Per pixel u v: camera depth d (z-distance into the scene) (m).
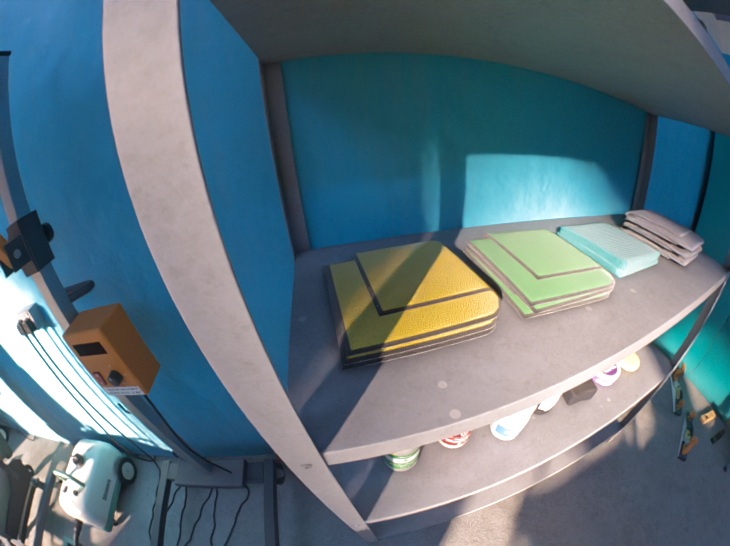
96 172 0.384
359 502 0.487
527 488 0.824
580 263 0.399
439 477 0.521
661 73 0.182
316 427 0.243
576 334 0.306
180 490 0.861
